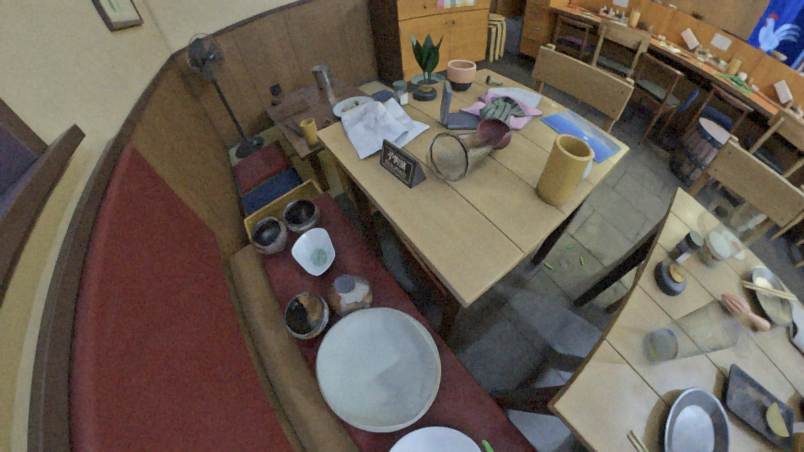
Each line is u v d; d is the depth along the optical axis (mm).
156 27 981
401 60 1941
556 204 467
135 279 274
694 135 1172
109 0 429
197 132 1186
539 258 1102
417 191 518
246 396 385
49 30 193
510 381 884
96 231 235
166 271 366
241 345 494
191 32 1165
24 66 146
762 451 144
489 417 486
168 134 746
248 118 1898
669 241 399
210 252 607
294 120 1397
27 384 88
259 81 1741
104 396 138
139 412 166
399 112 637
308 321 637
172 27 1060
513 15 2587
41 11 166
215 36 1283
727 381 229
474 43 2179
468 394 521
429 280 976
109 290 214
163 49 1015
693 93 1275
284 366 615
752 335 253
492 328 1013
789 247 914
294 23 1566
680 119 1582
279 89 1889
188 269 450
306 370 608
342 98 1526
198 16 1121
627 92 645
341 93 1573
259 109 1908
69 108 250
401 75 2074
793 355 199
